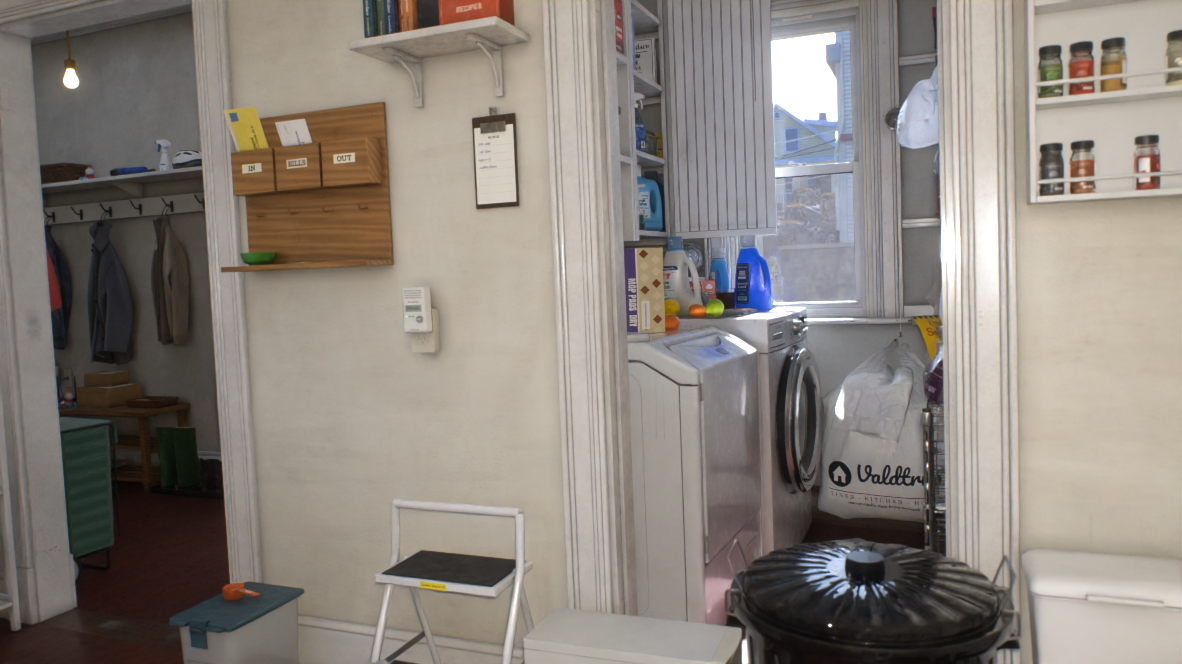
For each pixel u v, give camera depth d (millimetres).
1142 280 1685
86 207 5383
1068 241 1729
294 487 2538
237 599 2387
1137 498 1713
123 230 5303
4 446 2917
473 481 2301
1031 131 1671
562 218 2130
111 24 5199
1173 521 1692
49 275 3108
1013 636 1474
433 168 2282
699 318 3186
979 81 1757
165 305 5040
